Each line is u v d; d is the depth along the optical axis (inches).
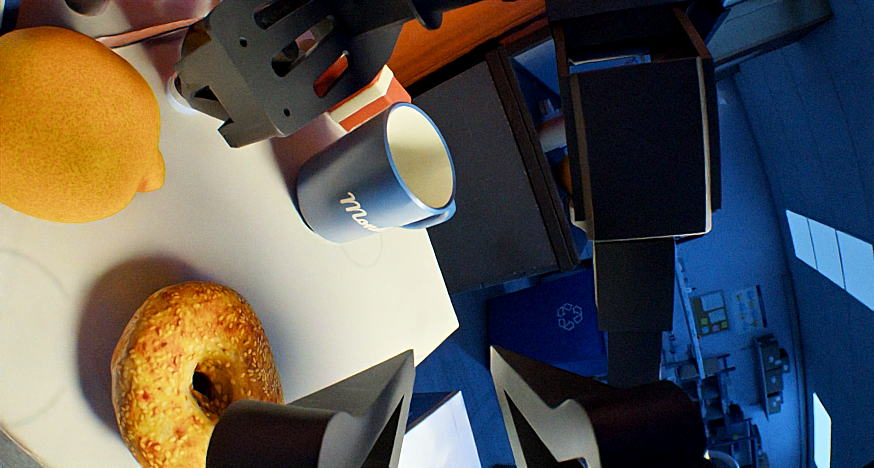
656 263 4.35
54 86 3.35
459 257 33.45
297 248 9.45
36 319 3.99
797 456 138.10
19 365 3.51
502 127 30.41
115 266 5.49
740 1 68.70
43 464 3.11
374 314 11.09
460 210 32.93
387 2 5.18
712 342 160.69
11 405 3.17
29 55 3.09
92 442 4.06
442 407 20.24
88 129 3.75
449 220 33.53
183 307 5.44
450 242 33.71
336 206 9.16
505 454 71.60
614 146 3.45
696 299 162.95
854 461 80.49
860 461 75.76
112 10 6.33
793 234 127.44
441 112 32.78
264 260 8.47
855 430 82.12
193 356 5.34
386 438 3.46
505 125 30.27
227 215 7.96
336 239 10.21
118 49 6.39
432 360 62.41
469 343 74.34
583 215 3.78
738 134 148.34
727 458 46.80
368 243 11.93
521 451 3.31
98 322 4.91
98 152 3.92
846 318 89.21
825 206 93.40
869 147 61.68
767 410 138.74
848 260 83.23
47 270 4.38
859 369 80.90
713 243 158.07
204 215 7.45
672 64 3.09
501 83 29.87
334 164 9.02
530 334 75.27
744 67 128.39
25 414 3.31
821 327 112.22
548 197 29.13
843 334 92.38
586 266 120.02
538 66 35.15
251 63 3.78
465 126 31.89
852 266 81.11
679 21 3.50
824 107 78.21
